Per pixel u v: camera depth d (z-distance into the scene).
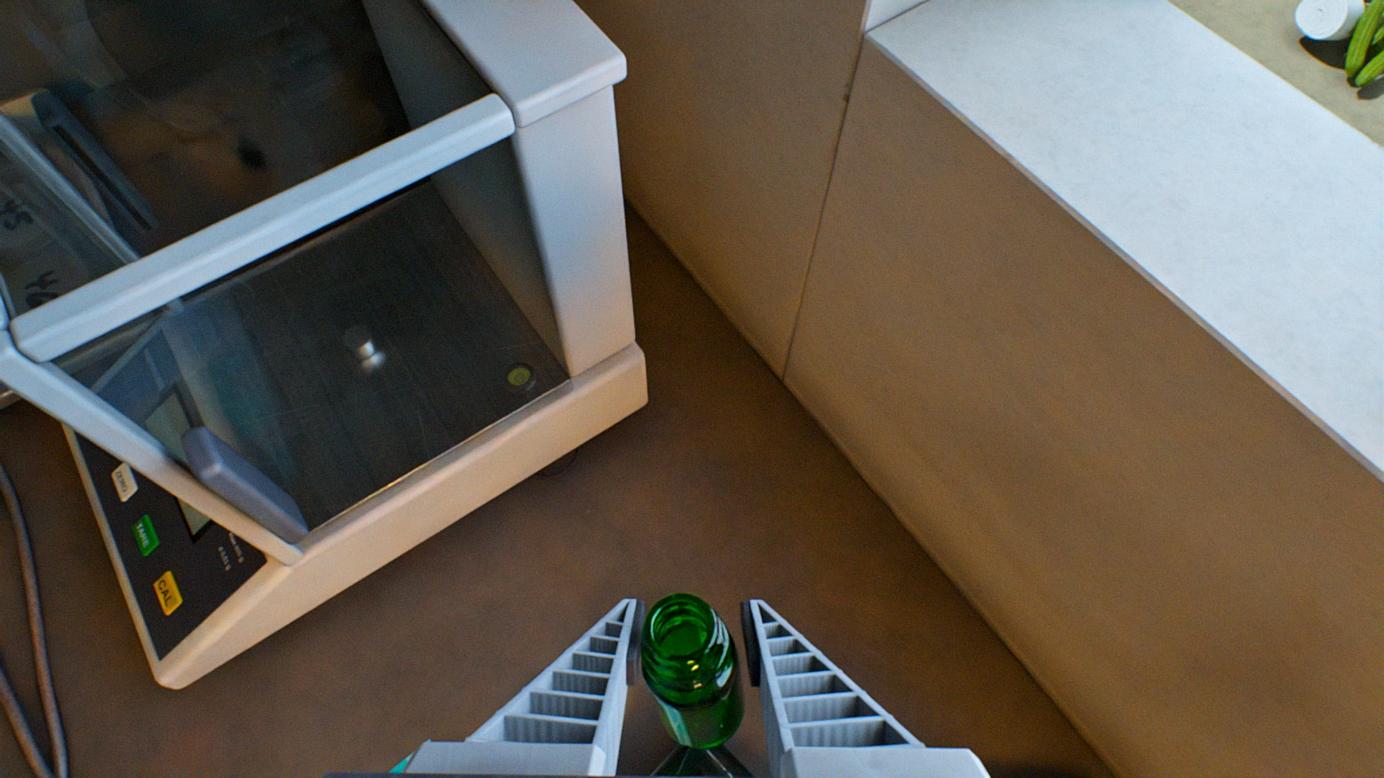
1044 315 0.340
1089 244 0.300
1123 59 0.335
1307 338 0.273
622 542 0.553
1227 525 0.314
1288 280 0.284
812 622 0.527
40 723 0.506
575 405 0.508
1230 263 0.287
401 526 0.495
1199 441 0.304
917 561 0.544
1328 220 0.295
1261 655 0.335
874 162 0.384
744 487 0.570
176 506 0.494
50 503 0.573
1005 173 0.317
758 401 0.601
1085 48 0.338
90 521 0.566
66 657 0.524
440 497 0.496
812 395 0.584
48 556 0.555
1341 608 0.289
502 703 0.507
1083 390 0.343
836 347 0.514
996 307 0.363
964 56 0.337
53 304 0.263
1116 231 0.295
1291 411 0.265
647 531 0.556
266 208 0.280
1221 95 0.325
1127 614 0.398
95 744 0.500
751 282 0.573
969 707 0.502
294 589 0.476
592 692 0.151
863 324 0.471
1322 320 0.276
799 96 0.408
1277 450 0.277
